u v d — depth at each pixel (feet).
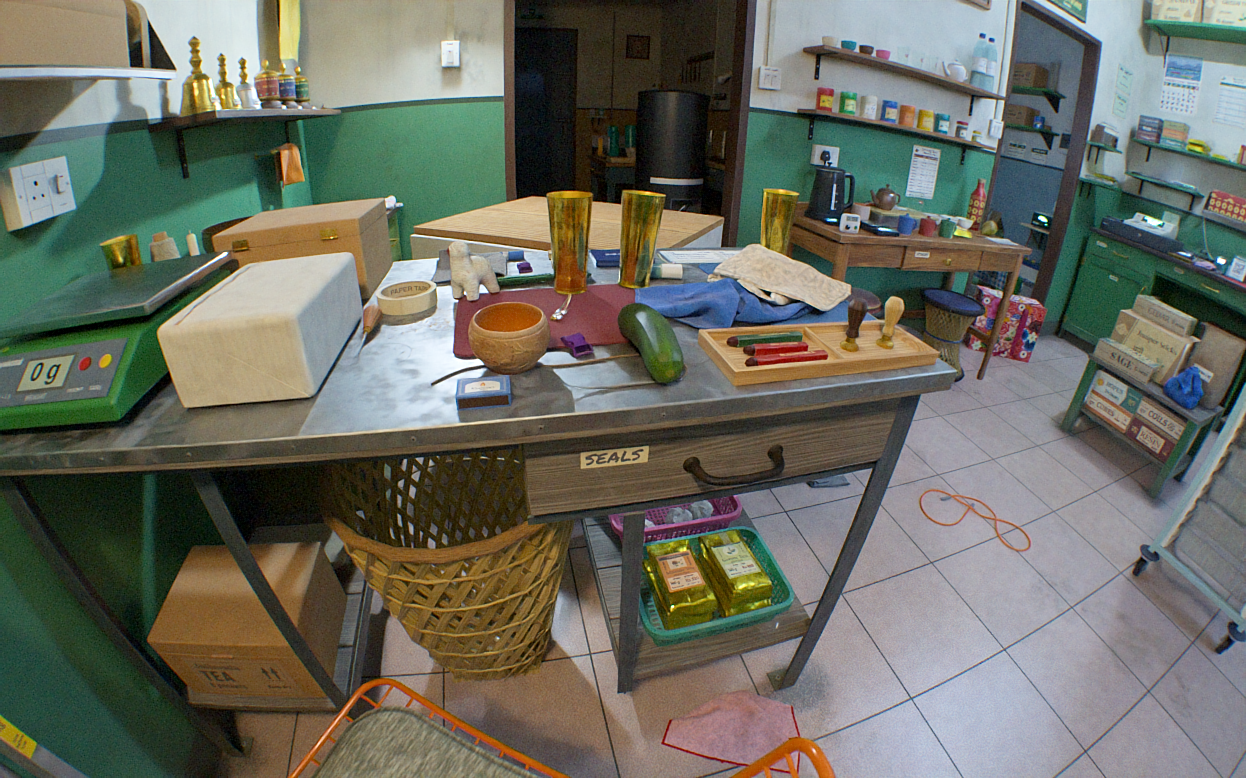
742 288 2.361
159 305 1.443
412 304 2.199
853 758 2.692
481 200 5.970
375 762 1.383
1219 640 2.775
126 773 1.432
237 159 3.519
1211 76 5.747
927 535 4.582
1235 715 2.082
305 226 2.123
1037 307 8.027
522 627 2.729
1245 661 2.469
